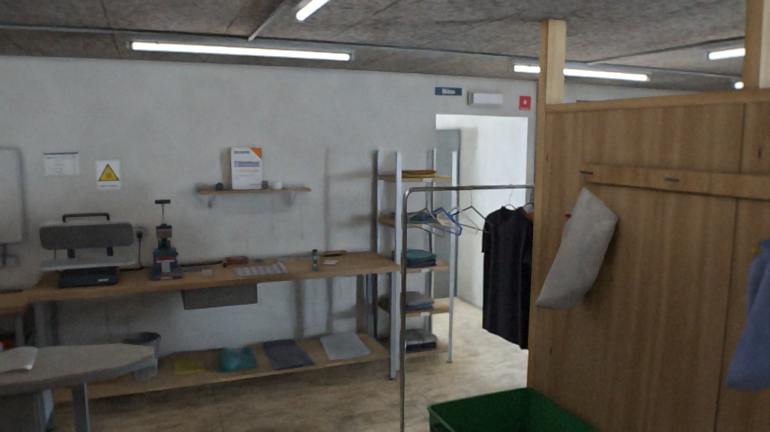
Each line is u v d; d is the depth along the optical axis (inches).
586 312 94.48
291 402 155.00
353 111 179.19
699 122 73.02
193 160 163.12
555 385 102.68
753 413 67.43
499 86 197.73
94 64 150.42
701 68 162.12
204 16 100.10
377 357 167.47
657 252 80.36
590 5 89.80
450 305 181.39
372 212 185.83
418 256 179.26
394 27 110.11
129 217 158.54
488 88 196.20
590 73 156.86
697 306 74.50
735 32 108.10
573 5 90.07
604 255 87.68
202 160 164.06
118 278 147.27
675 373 78.14
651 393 82.20
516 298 117.13
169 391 160.48
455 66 167.87
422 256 179.42
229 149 166.52
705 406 73.75
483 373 175.41
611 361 89.53
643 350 83.38
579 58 147.97
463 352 192.95
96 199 154.77
